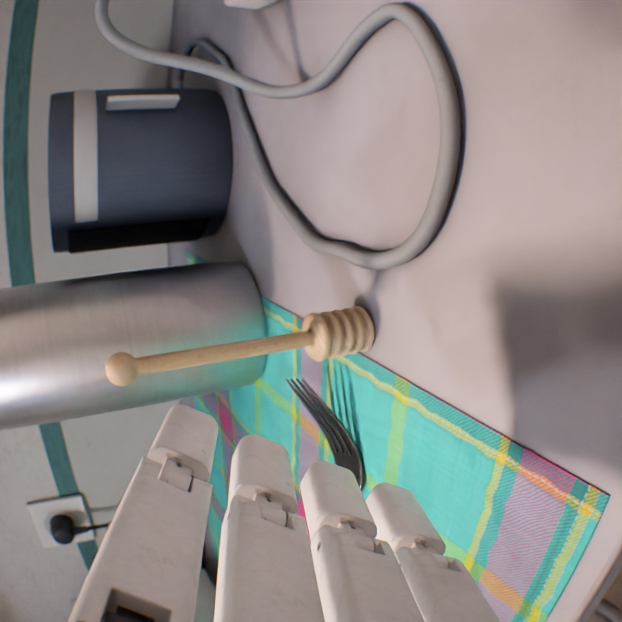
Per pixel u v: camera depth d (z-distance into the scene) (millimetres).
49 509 517
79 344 239
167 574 53
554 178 114
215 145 306
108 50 419
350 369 220
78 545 561
